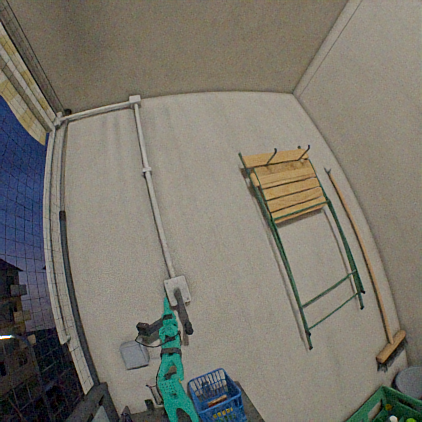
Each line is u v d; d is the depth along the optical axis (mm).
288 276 721
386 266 880
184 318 585
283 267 793
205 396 505
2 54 360
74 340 536
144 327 499
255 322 690
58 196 720
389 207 822
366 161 905
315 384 614
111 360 545
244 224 831
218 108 1067
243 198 875
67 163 780
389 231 842
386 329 737
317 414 557
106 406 438
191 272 722
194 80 995
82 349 508
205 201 837
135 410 485
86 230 698
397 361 692
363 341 717
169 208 797
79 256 658
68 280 583
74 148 814
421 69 464
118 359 552
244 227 826
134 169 831
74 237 678
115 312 615
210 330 654
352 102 867
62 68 625
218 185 876
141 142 841
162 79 921
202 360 606
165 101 1019
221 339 647
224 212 834
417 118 560
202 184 863
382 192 849
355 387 620
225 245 784
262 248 807
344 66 815
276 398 577
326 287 792
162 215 781
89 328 571
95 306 606
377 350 706
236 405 439
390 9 455
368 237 949
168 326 530
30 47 470
